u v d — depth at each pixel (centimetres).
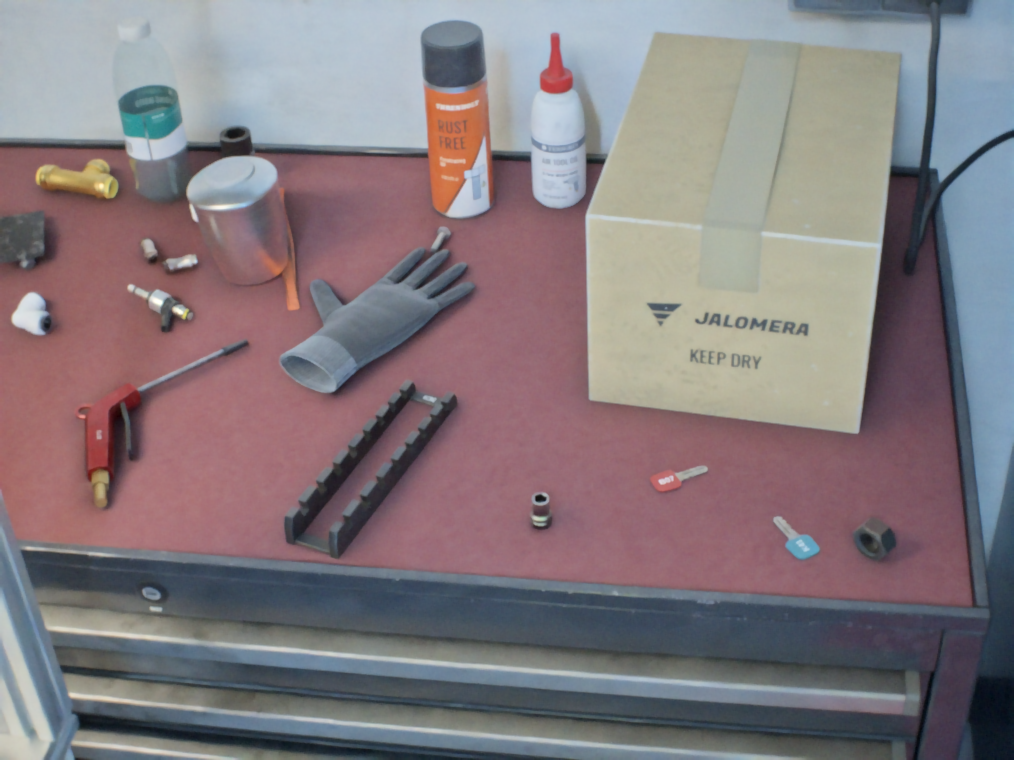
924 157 147.9
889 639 126.6
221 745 146.8
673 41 156.7
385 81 180.8
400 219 170.9
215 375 152.3
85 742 147.7
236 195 155.7
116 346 156.5
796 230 130.9
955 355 148.1
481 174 167.7
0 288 165.1
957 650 126.2
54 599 138.5
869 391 145.8
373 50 178.5
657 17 171.0
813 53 153.6
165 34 180.9
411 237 168.2
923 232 163.1
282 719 140.3
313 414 147.2
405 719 139.4
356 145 186.8
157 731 148.4
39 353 156.3
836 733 135.6
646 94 149.0
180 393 150.5
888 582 127.8
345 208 173.1
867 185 135.6
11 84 188.0
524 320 156.4
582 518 135.2
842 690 128.0
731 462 139.5
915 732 133.8
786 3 167.7
